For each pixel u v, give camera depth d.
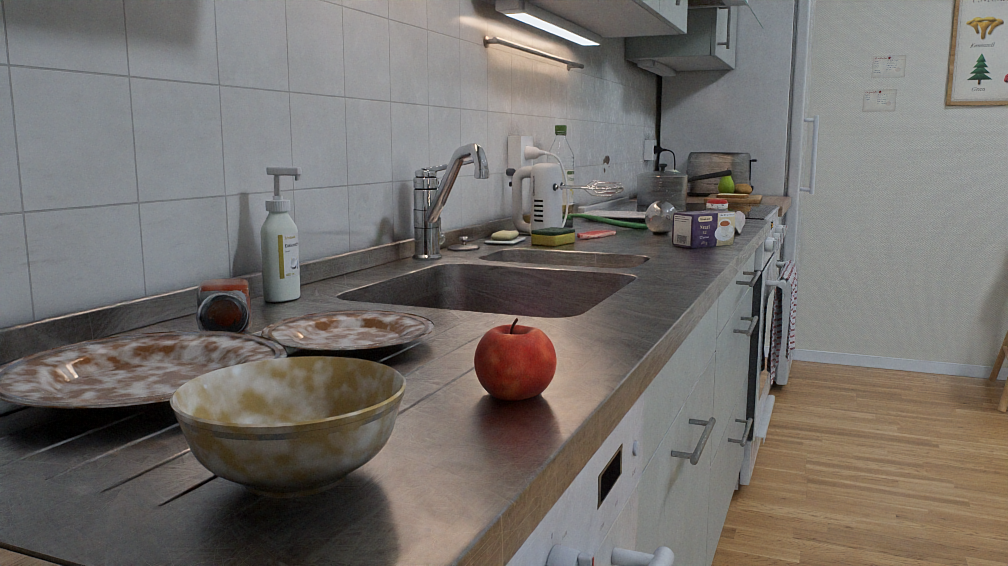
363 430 0.483
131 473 0.536
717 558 2.172
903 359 3.984
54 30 0.845
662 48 2.987
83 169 0.889
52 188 0.855
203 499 0.498
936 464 2.814
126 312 0.940
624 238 1.894
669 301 1.133
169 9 0.987
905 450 2.943
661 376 1.131
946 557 2.176
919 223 3.872
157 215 0.991
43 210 0.847
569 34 2.184
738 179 3.338
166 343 0.813
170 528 0.460
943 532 2.318
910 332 3.963
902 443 3.013
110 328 0.920
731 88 3.488
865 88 3.869
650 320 1.010
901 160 3.859
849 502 2.514
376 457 0.566
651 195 2.844
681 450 1.341
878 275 3.978
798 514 2.432
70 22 0.862
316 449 0.466
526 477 0.532
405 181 1.558
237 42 1.102
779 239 2.567
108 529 0.458
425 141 1.623
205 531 0.456
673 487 1.290
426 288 1.437
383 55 1.454
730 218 1.761
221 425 0.453
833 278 4.060
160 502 0.493
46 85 0.840
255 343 0.805
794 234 3.485
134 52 0.942
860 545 2.242
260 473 0.466
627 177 3.212
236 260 1.129
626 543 0.887
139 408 0.653
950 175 3.790
